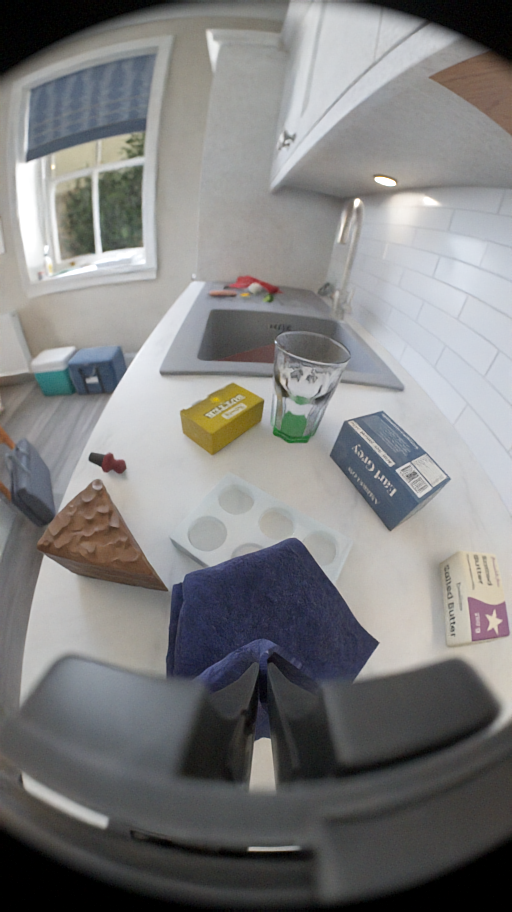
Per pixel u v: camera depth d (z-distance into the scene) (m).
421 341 0.520
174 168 0.939
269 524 0.264
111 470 0.282
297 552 0.206
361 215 0.513
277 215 0.838
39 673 0.119
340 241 0.500
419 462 0.264
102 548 0.157
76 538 0.158
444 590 0.217
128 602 0.188
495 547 0.262
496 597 0.177
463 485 0.337
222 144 0.565
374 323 0.719
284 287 1.057
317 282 1.093
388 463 0.257
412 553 0.254
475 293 0.337
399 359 0.615
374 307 0.707
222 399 0.335
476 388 0.378
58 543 0.151
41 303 1.398
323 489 0.304
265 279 1.068
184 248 1.379
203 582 0.177
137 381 0.414
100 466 0.267
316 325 0.777
